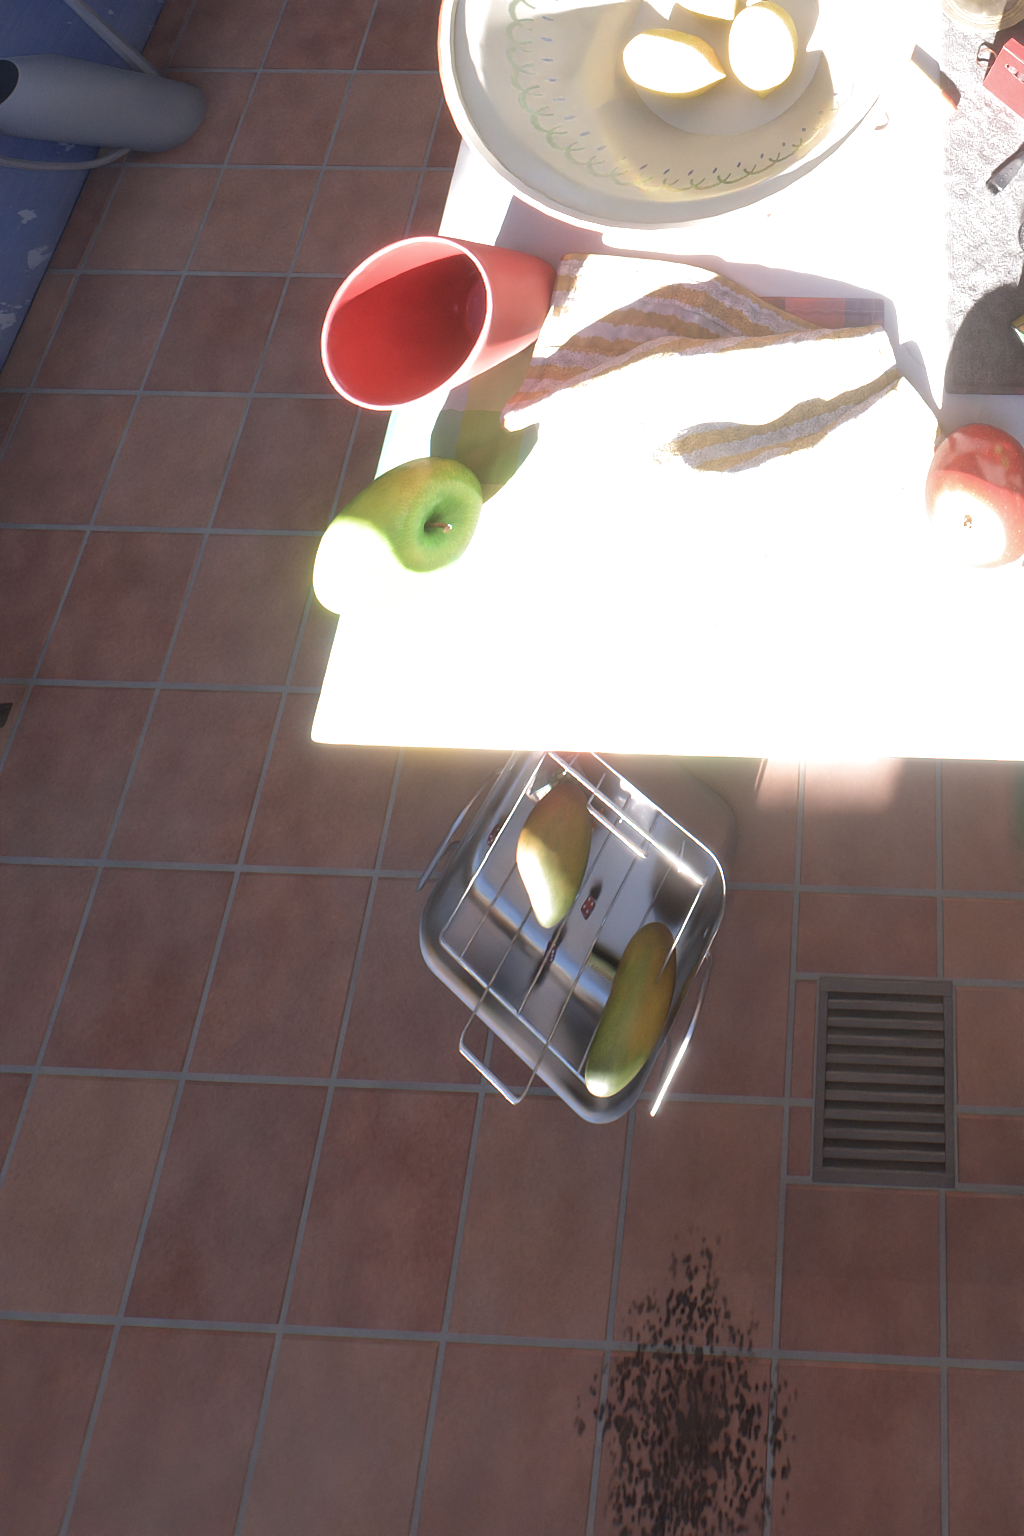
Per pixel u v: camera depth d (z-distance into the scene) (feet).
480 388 1.292
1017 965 2.659
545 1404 2.299
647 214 1.083
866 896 2.738
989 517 0.998
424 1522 2.218
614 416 1.257
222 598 3.132
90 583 3.161
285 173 3.850
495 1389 2.312
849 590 1.168
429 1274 2.404
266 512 3.253
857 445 1.195
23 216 3.583
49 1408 2.313
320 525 3.230
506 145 1.129
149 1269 2.419
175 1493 2.246
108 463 3.338
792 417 1.230
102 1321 2.383
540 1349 2.343
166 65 4.111
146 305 3.604
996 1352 2.323
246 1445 2.279
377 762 2.912
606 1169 2.486
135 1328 2.374
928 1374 2.308
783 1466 2.246
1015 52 1.183
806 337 1.243
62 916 2.754
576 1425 2.282
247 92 4.031
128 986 2.678
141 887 2.781
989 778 2.861
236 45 4.143
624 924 2.713
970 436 1.114
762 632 1.149
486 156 1.092
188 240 3.723
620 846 2.797
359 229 3.730
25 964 2.705
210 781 2.899
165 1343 2.359
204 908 2.756
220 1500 2.240
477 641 1.151
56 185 3.722
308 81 4.050
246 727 2.962
